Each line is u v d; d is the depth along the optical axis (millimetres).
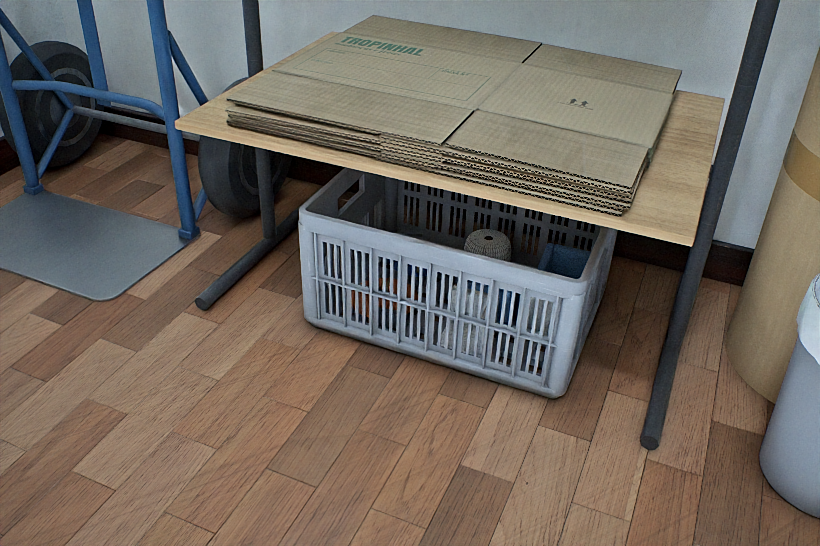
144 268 1256
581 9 1155
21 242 1311
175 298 1199
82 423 973
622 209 804
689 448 968
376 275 1046
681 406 1031
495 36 1176
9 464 913
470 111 925
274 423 985
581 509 885
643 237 1295
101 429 966
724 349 1133
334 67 1039
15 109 1357
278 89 968
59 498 875
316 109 919
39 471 906
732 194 1209
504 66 1061
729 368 1098
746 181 1189
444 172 870
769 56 1082
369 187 1232
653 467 940
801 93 1090
